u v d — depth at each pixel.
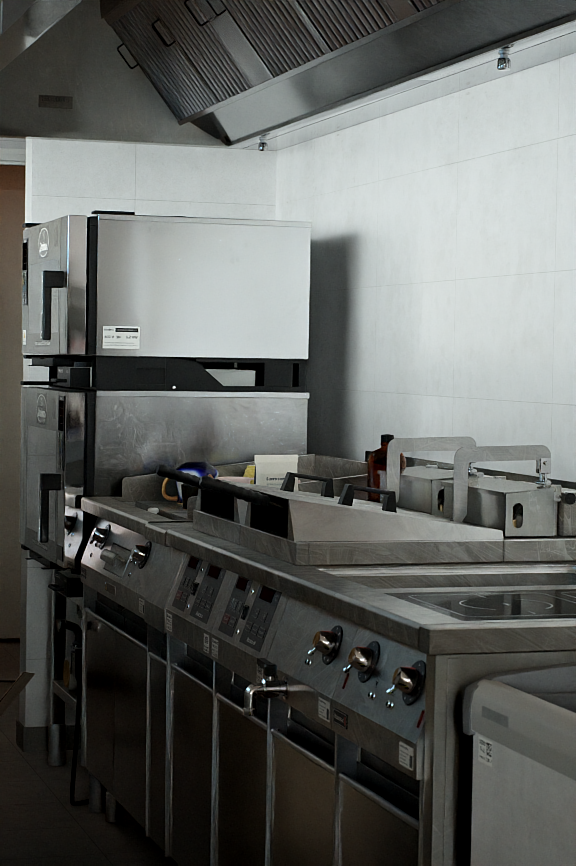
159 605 4.513
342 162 5.882
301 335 5.624
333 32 4.822
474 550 3.824
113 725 5.064
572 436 4.352
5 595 8.734
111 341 5.460
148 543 4.802
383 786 3.192
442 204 5.105
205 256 5.530
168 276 5.501
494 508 3.927
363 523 3.788
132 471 5.494
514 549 3.849
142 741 4.746
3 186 8.885
